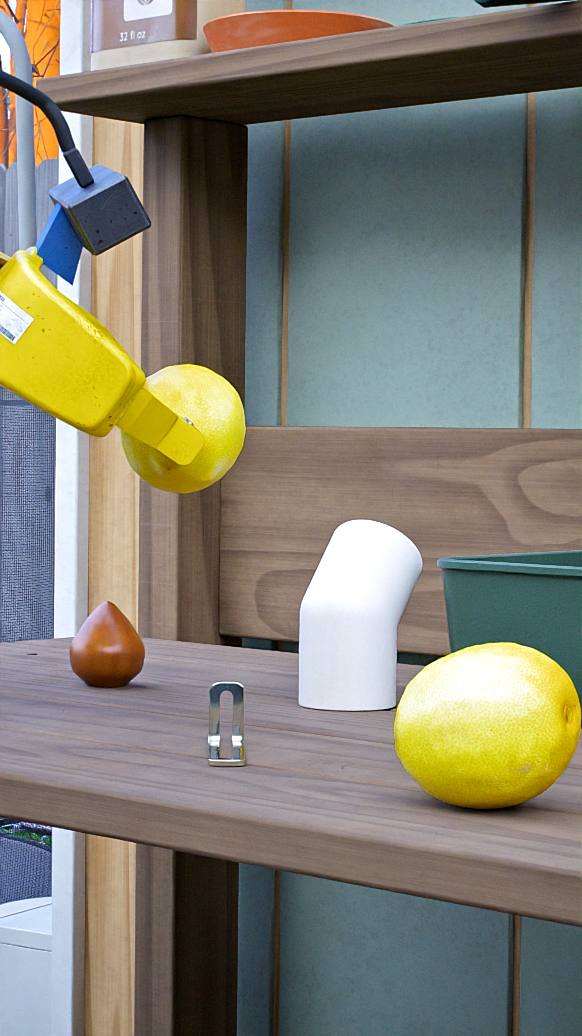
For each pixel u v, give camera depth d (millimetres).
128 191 974
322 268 1455
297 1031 1483
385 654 1079
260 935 1504
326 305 1454
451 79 1274
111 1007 1603
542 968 1347
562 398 1330
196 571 1451
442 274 1389
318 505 1406
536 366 1342
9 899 3426
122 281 1582
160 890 1454
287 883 1486
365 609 1072
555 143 1330
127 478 1582
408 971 1418
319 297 1458
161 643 1408
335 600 1073
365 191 1430
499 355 1361
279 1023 1493
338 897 1456
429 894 727
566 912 690
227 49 1320
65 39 1599
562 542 1281
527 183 1350
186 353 1437
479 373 1371
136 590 1578
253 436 1442
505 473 1308
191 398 1036
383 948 1431
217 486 1463
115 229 977
